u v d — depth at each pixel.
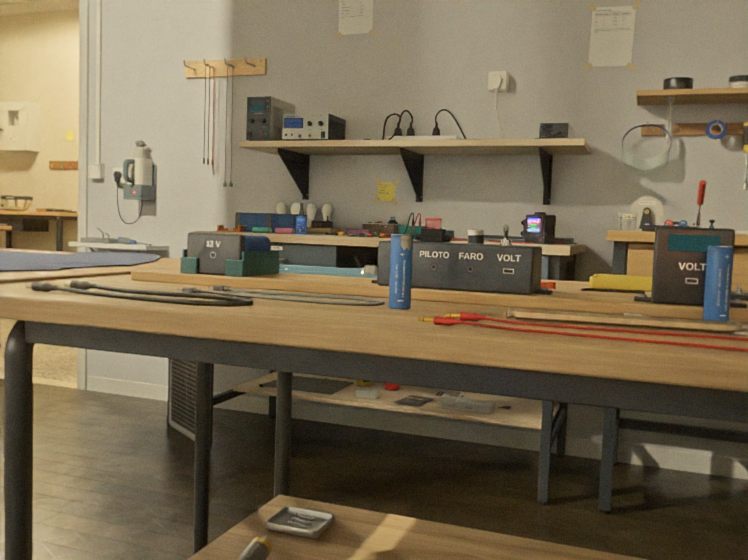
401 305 0.692
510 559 1.072
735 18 2.511
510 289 0.761
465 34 2.832
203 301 0.666
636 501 2.322
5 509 0.754
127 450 2.652
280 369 0.641
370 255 2.730
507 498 2.308
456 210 2.883
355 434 2.957
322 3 3.028
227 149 3.220
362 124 2.998
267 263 0.921
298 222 2.566
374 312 0.661
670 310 0.698
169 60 3.297
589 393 0.552
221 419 3.110
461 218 2.878
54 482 2.309
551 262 2.210
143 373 3.440
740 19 2.506
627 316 0.617
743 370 0.477
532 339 0.530
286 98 3.108
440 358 0.547
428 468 2.570
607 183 2.684
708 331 0.602
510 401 2.738
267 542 1.034
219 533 1.975
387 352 0.561
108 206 3.456
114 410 3.194
